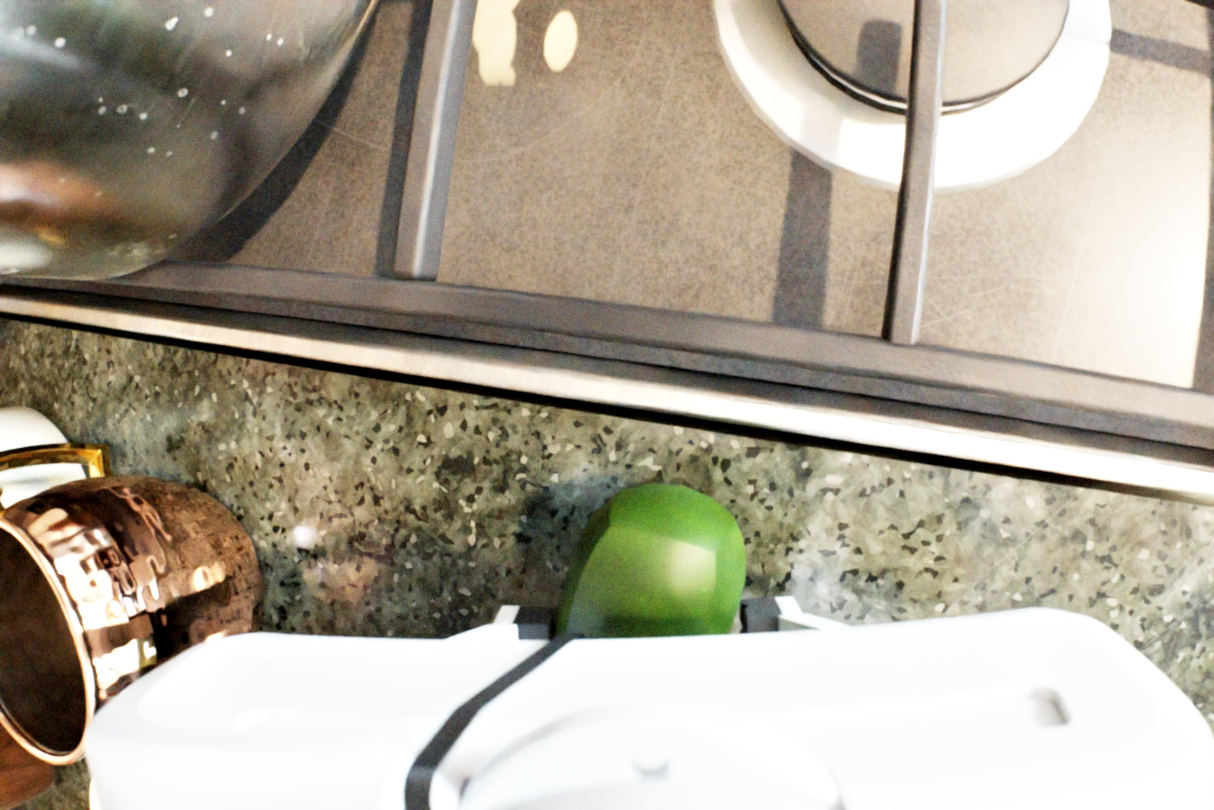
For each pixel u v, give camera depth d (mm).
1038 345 205
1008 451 194
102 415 282
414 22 243
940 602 209
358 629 257
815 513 216
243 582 239
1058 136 196
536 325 193
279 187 261
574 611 184
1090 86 191
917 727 114
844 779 98
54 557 178
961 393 211
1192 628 190
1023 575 203
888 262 214
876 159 209
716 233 225
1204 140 186
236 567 237
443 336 249
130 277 226
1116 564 196
